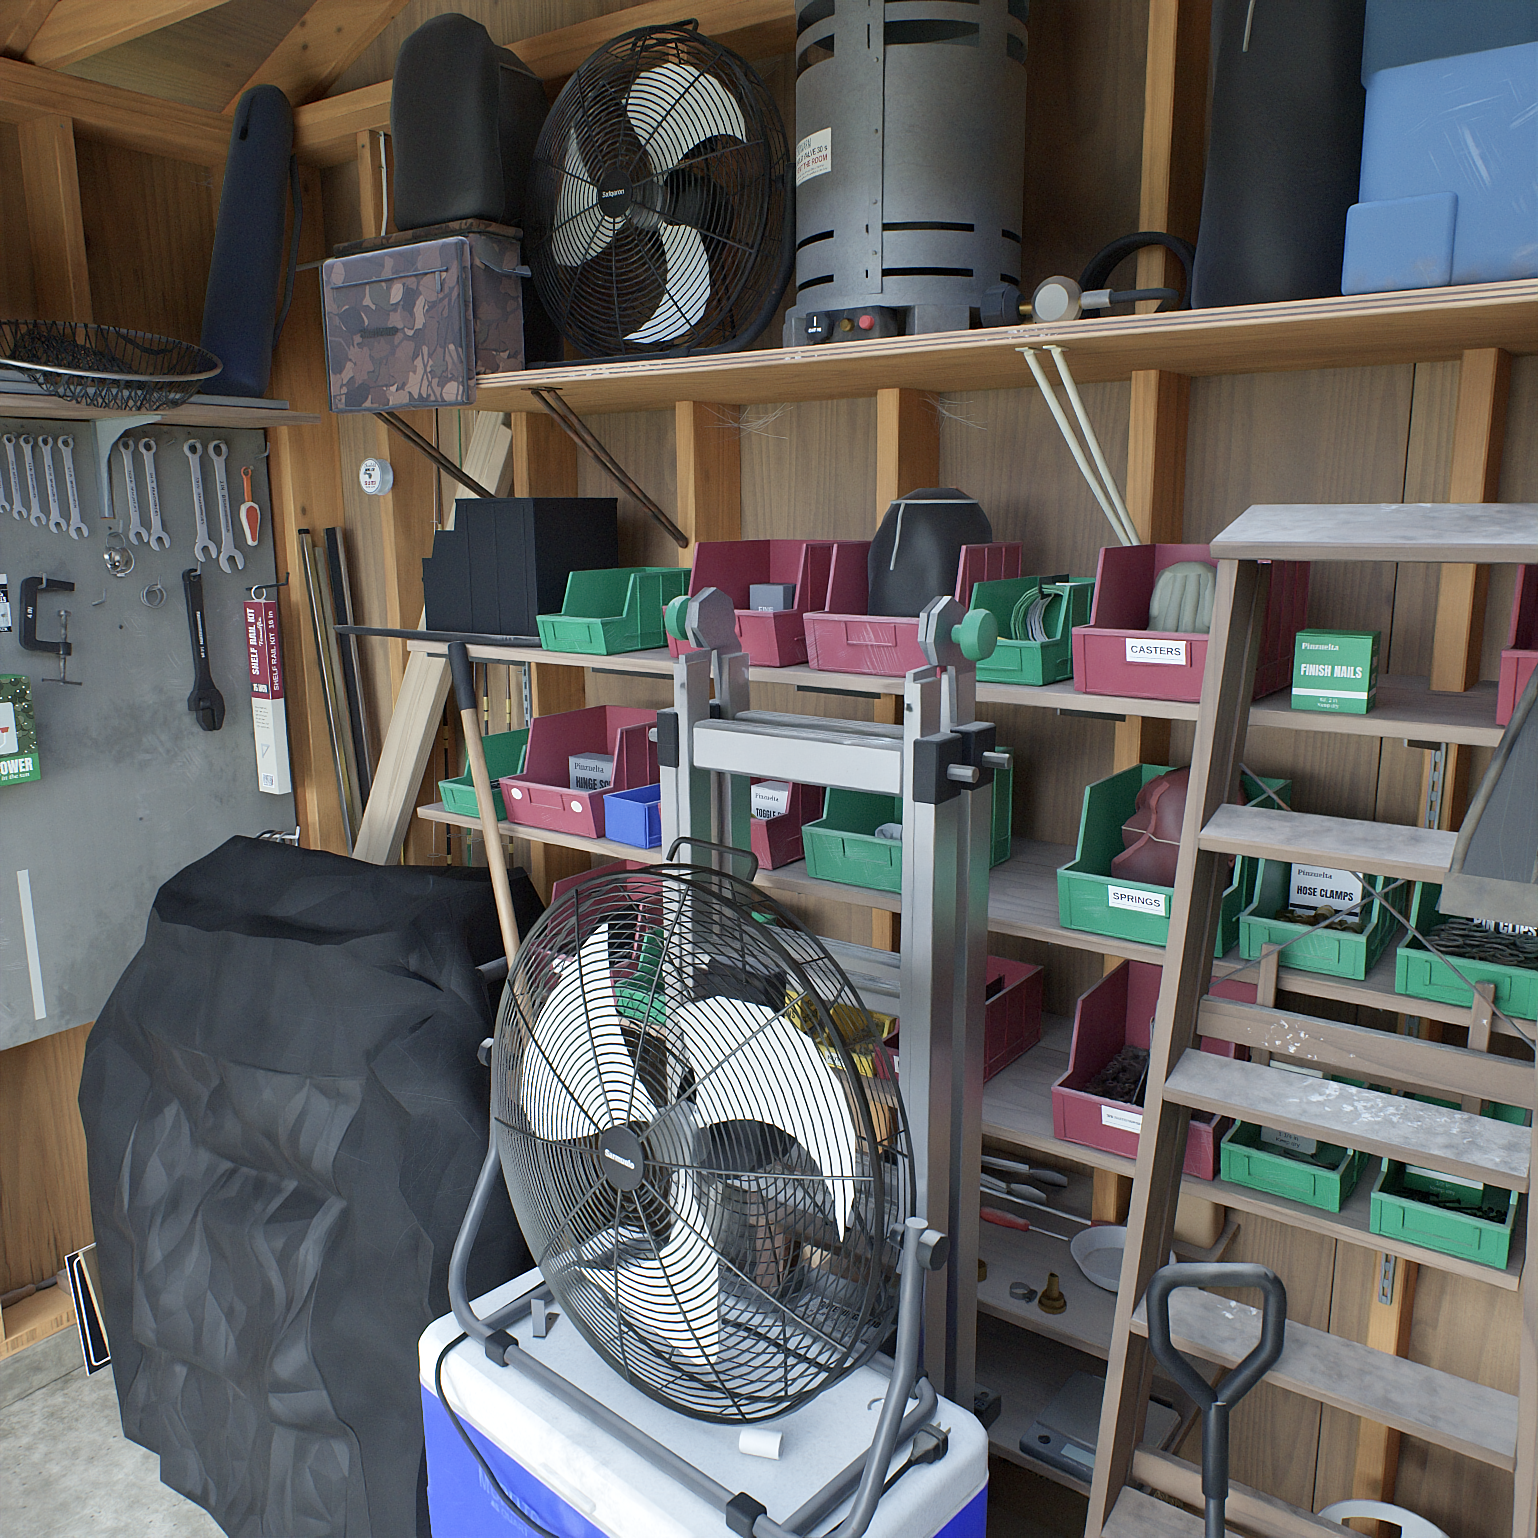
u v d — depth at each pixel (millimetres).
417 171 1975
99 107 2528
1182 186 1762
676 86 1927
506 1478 1457
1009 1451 1867
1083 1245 1943
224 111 2992
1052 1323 1799
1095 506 1990
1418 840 1307
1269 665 1569
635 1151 1325
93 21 2299
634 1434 1355
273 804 3001
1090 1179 2180
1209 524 1896
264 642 2852
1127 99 1863
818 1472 1334
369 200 2612
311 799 3071
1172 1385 2001
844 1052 1202
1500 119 1172
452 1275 1585
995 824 1964
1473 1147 1291
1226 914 1573
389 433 2704
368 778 3053
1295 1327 1459
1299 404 1798
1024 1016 1996
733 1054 1253
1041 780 2119
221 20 2720
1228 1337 1460
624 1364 1426
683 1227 1297
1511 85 1163
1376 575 1777
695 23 1940
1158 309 1488
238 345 2546
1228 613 1347
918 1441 1343
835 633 1821
